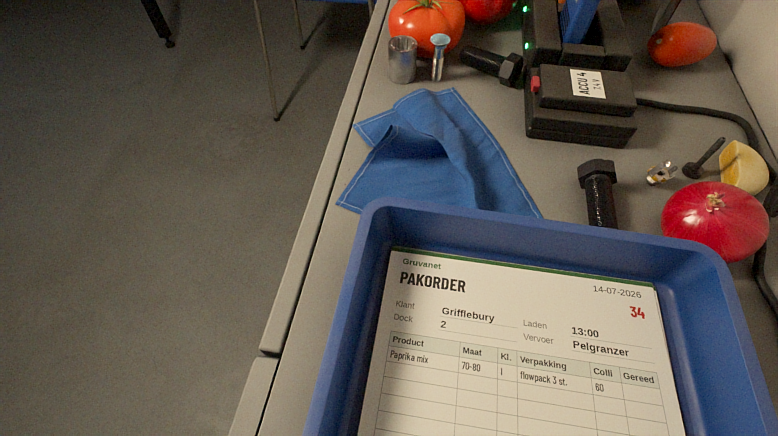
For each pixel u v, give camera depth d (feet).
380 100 1.471
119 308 3.738
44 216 4.296
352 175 1.272
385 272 1.074
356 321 0.934
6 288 3.836
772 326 1.013
